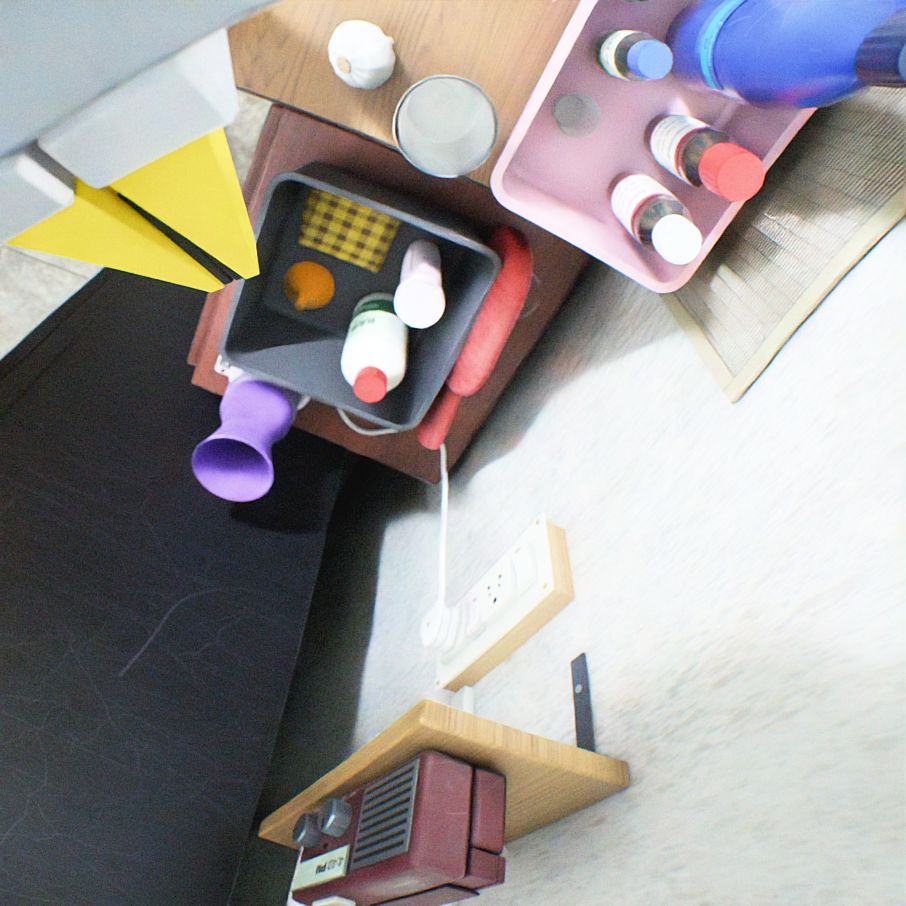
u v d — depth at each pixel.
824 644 0.233
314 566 0.759
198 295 1.167
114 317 1.037
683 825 0.261
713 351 0.395
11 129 0.053
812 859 0.202
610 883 0.285
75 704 0.550
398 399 0.729
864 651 0.215
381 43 0.420
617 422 0.516
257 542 0.763
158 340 1.022
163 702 0.577
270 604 0.699
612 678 0.379
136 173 0.076
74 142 0.066
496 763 0.324
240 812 0.512
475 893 0.281
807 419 0.292
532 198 0.451
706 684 0.293
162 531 0.735
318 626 1.319
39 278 1.587
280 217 0.683
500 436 0.788
